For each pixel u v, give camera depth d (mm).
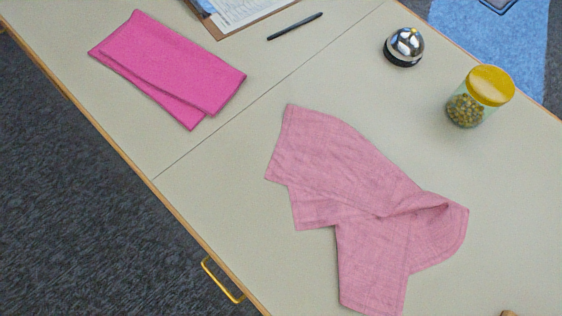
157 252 1494
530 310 584
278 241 597
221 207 613
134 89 694
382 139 694
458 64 788
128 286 1431
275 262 583
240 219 607
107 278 1437
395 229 620
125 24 742
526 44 2165
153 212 1561
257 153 660
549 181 687
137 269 1460
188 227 595
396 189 640
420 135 705
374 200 635
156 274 1459
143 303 1411
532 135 727
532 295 595
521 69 2079
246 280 568
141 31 740
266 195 628
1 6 750
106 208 1551
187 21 775
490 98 630
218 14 785
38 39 723
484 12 2249
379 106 725
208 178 632
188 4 791
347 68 758
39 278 1416
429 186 661
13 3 756
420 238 618
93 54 712
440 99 745
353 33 800
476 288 592
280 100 711
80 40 731
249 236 596
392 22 824
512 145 713
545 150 715
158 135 658
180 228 1543
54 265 1440
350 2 839
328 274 582
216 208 611
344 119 705
